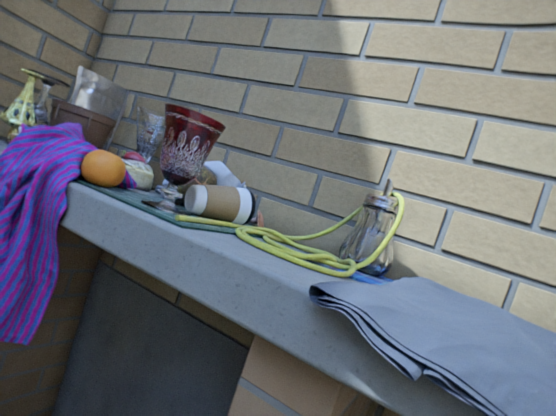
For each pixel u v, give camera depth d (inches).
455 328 11.81
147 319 33.42
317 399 13.44
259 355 14.76
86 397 35.91
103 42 42.17
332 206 26.56
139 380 32.94
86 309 37.48
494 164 22.20
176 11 37.22
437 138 23.82
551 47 21.47
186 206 22.42
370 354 11.29
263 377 14.55
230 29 33.30
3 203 20.03
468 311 16.22
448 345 10.00
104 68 41.37
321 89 28.27
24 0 35.48
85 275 36.71
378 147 25.53
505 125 22.09
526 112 21.62
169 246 15.69
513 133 21.83
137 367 33.24
